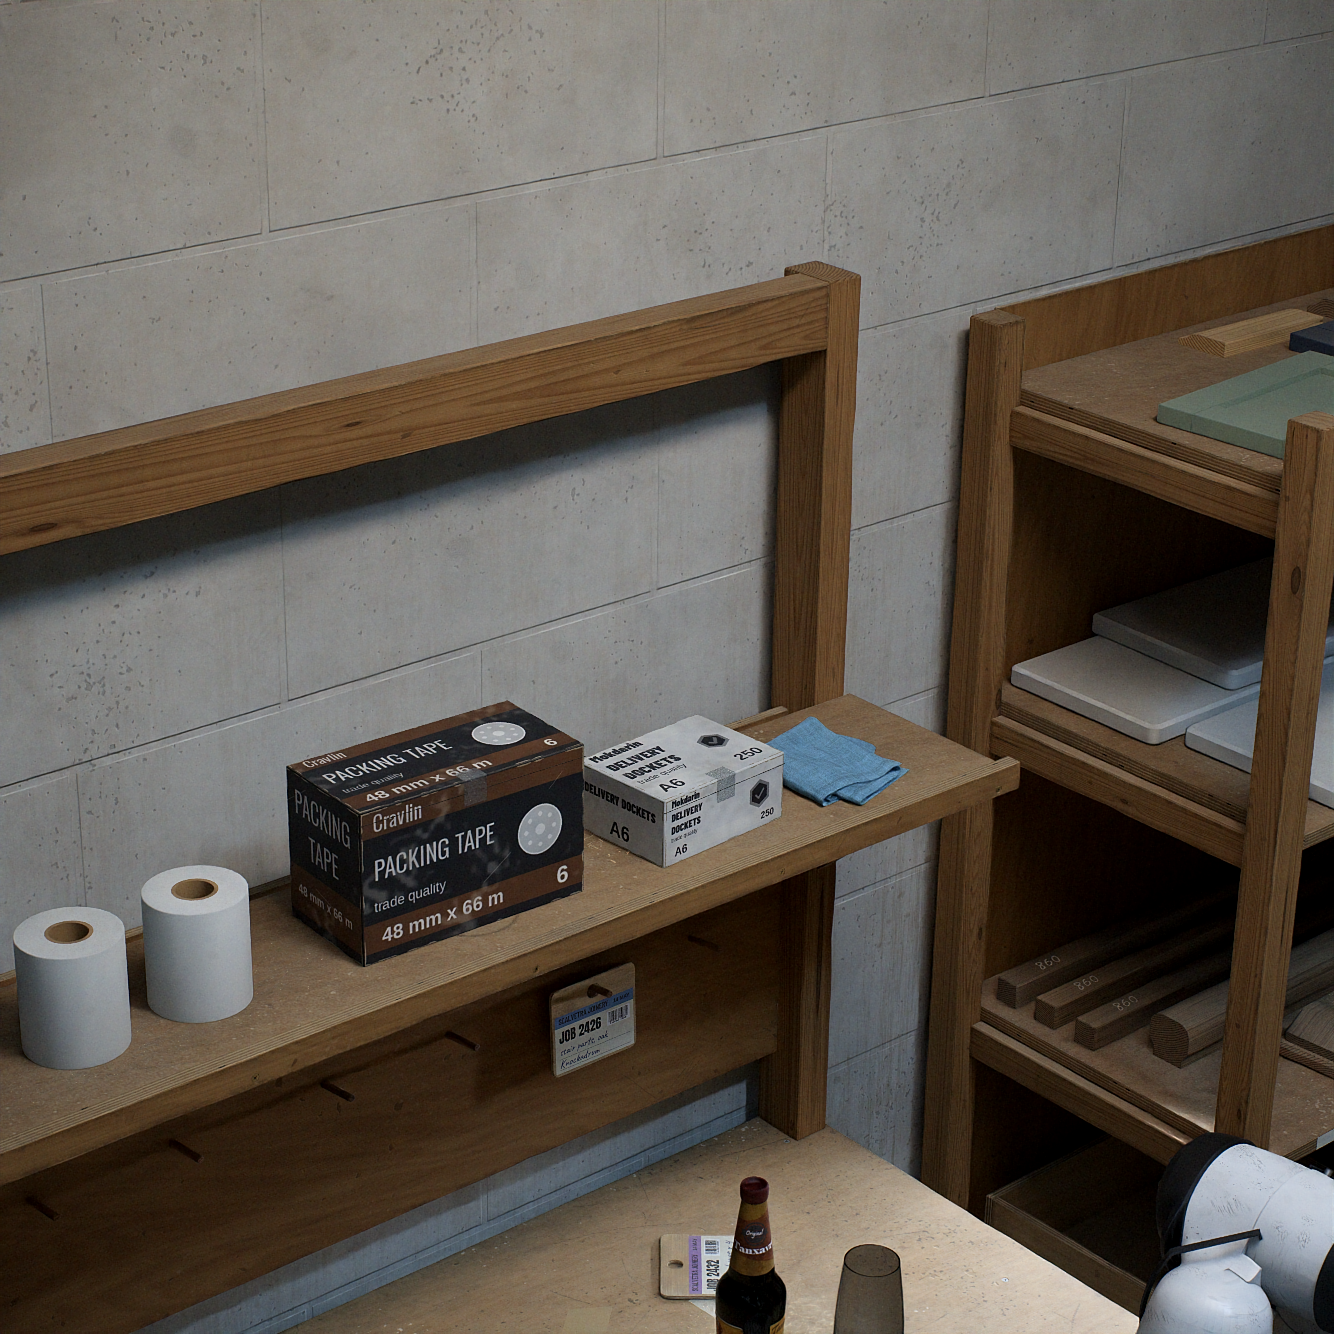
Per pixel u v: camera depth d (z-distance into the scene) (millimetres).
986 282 3209
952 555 3317
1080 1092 3387
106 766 2652
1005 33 3105
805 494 3036
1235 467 2998
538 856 2670
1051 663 3385
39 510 2417
